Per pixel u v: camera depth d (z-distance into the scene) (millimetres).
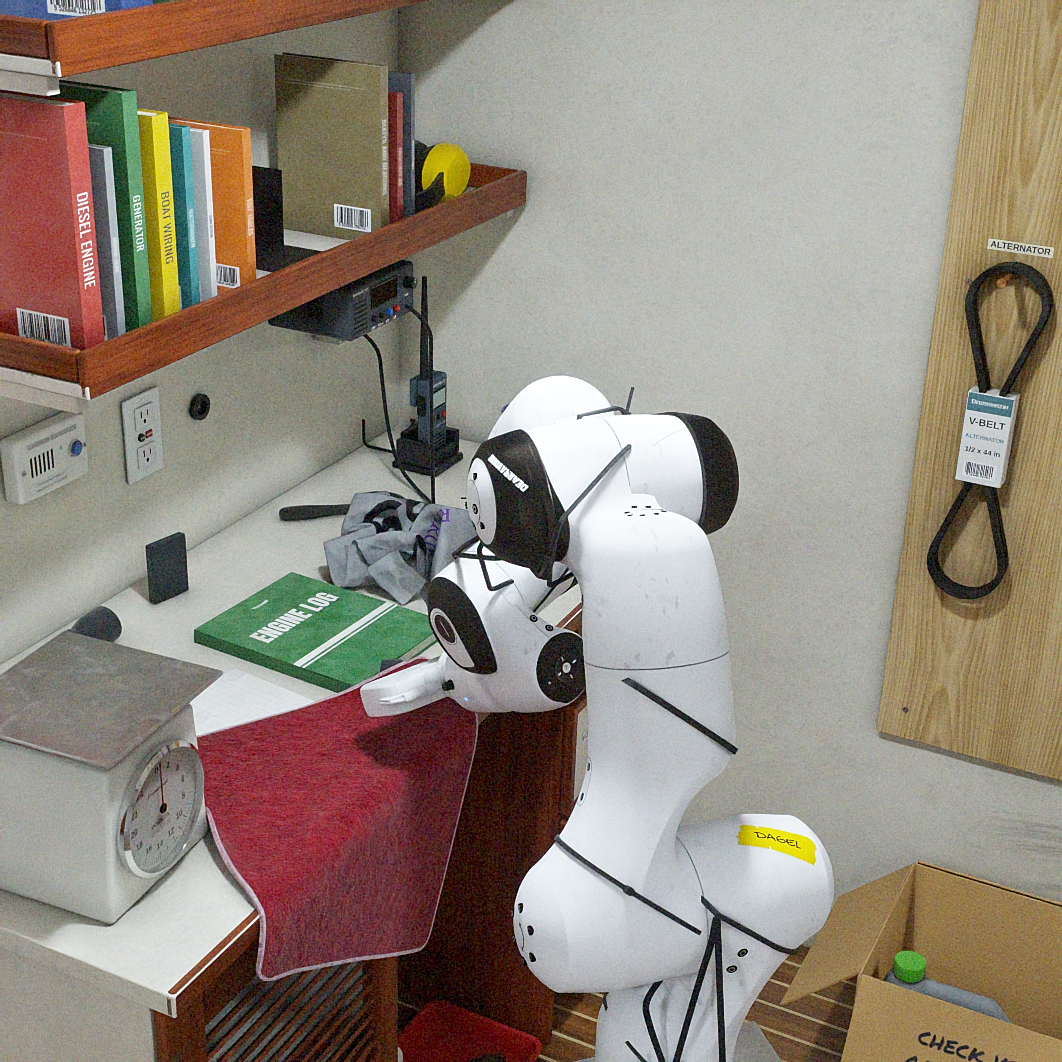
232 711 1906
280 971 1606
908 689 2487
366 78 2094
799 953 2749
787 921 1244
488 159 2494
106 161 1663
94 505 2085
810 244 2314
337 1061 2025
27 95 1644
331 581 2215
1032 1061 2135
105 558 2129
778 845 1254
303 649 2008
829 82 2219
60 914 1569
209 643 2038
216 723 1882
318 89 2133
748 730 2663
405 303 2269
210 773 1783
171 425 2193
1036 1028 2477
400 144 2166
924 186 2212
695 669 1196
